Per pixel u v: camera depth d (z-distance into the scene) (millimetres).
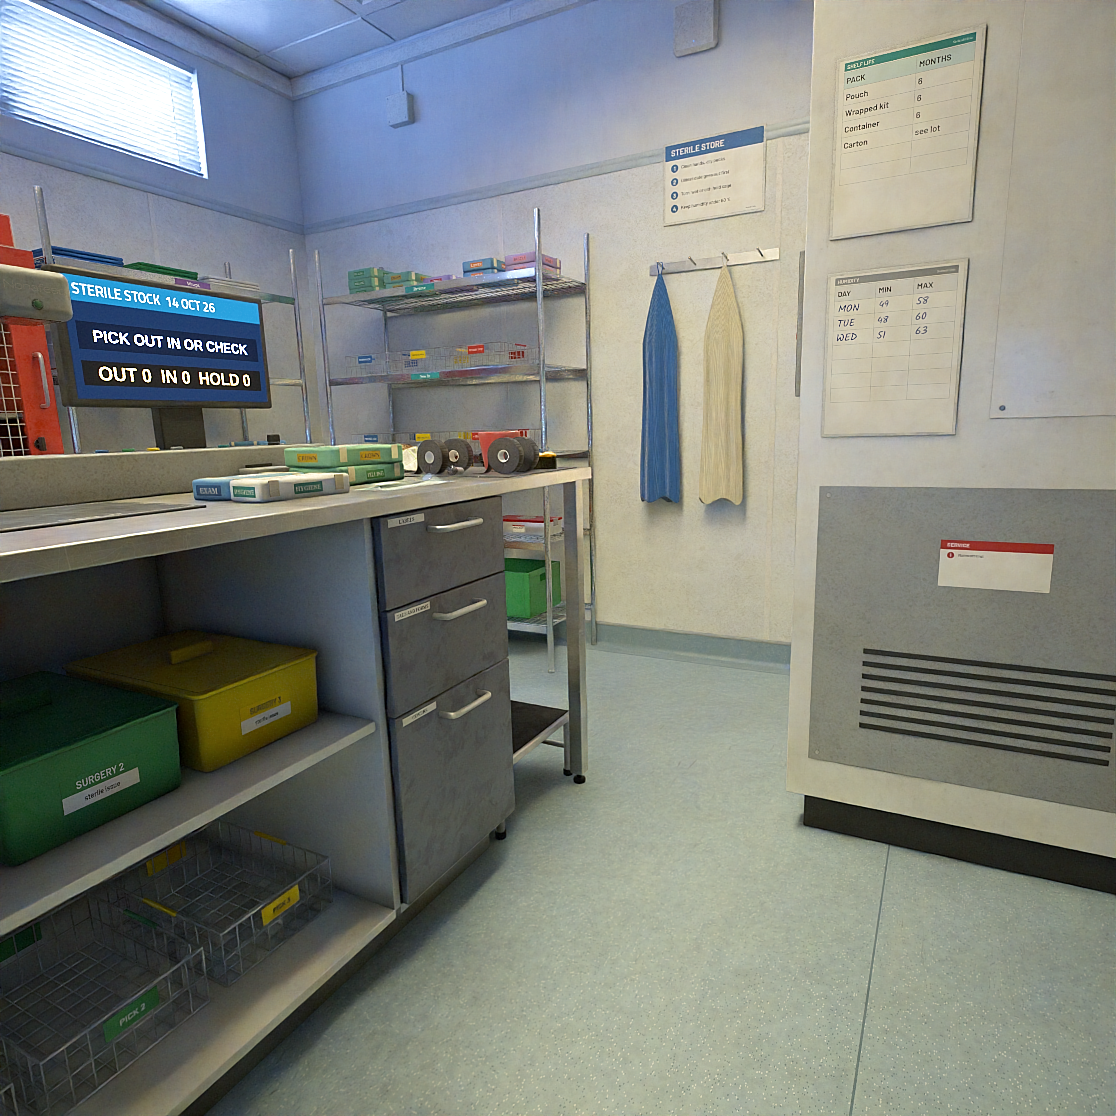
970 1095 1094
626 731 2422
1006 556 1488
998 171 1379
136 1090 1010
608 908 1540
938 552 1546
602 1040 1211
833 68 1475
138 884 1475
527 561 3400
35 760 890
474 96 3186
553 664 3012
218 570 1434
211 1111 1104
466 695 1503
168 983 1098
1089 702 1465
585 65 2933
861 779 1713
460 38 3131
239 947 1209
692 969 1362
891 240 1483
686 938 1444
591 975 1354
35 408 2326
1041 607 1476
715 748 2277
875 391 1544
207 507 1140
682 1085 1124
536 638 3512
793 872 1644
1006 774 1563
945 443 1504
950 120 1397
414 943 1452
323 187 3665
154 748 1032
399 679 1311
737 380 2814
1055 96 1319
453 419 3552
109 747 974
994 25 1343
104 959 1266
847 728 1705
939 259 1450
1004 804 1577
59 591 1365
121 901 1423
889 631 1621
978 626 1536
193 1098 1009
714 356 2828
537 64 3026
